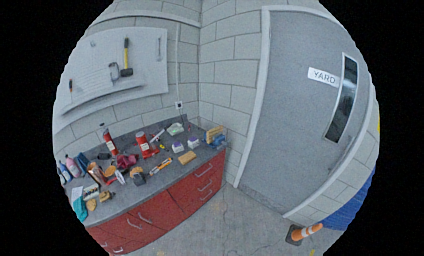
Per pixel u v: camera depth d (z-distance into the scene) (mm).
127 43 373
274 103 626
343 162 318
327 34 168
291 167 661
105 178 327
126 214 277
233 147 1062
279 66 502
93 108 375
